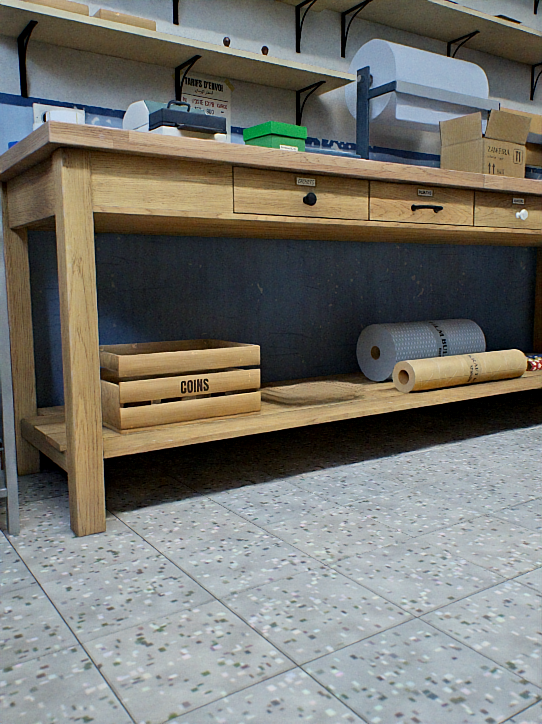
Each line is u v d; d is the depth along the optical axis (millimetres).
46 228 1879
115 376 1945
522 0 3154
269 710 886
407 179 1900
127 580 1271
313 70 2256
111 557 1377
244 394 1858
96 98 2076
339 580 1262
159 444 1580
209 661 1000
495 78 3102
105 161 1442
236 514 1621
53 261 2048
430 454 2155
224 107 2326
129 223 1733
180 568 1327
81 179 1411
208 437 1654
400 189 1936
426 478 1898
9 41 1923
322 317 2661
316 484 1850
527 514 1606
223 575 1287
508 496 1738
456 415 2765
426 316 2996
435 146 2926
